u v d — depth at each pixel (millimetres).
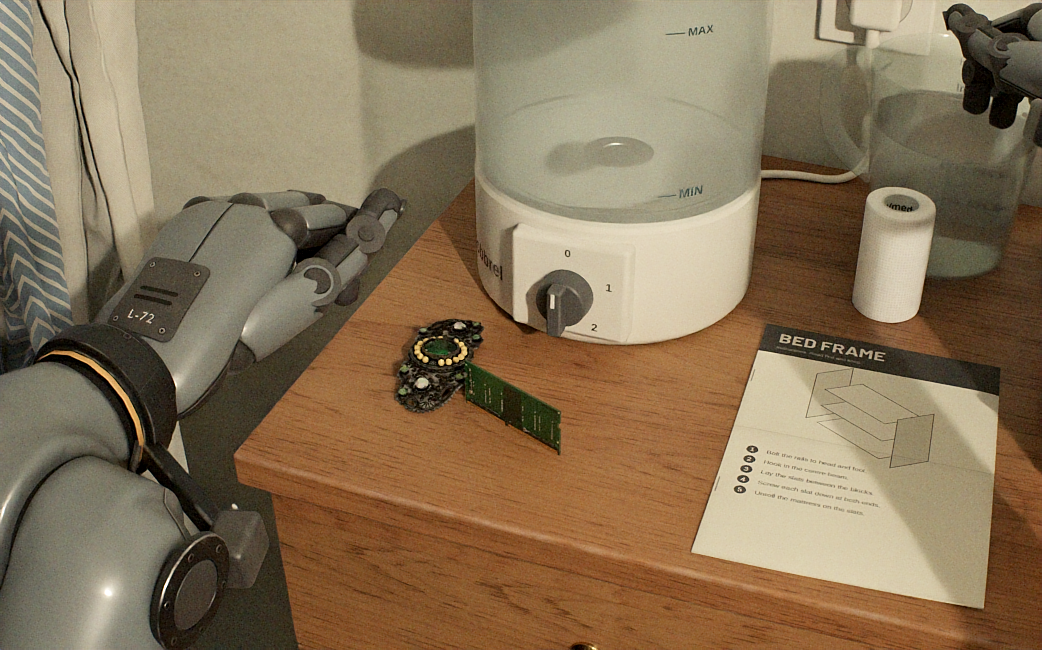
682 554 641
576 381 760
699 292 775
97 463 439
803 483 680
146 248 849
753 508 665
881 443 706
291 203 597
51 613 402
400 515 682
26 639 401
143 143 805
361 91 1127
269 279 547
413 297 835
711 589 630
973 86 685
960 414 726
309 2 1096
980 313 817
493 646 732
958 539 641
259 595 1579
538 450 709
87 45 746
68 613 402
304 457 704
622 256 735
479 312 820
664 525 659
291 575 765
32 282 734
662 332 780
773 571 630
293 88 1151
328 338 1299
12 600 408
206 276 536
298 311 554
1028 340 791
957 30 646
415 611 740
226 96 1183
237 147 1211
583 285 747
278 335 549
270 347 549
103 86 764
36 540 411
